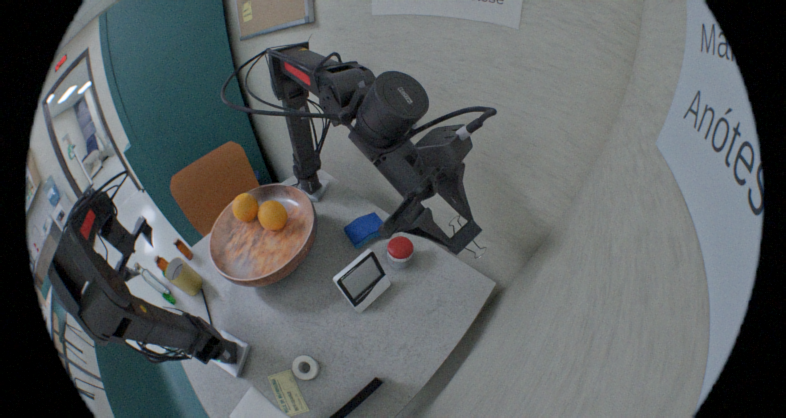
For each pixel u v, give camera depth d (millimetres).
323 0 413
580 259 186
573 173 310
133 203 1711
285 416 280
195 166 788
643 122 119
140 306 140
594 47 179
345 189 744
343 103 262
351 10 394
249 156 1304
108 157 3231
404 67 418
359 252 577
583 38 183
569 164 308
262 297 473
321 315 456
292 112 233
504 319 361
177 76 682
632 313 65
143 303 153
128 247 245
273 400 303
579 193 303
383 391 343
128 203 1709
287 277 518
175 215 987
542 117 302
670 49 50
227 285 483
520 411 102
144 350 124
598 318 98
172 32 517
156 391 278
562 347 120
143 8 275
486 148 409
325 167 913
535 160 352
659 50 70
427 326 443
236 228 522
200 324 287
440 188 335
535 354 155
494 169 423
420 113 216
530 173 372
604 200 184
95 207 135
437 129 242
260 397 300
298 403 307
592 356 78
